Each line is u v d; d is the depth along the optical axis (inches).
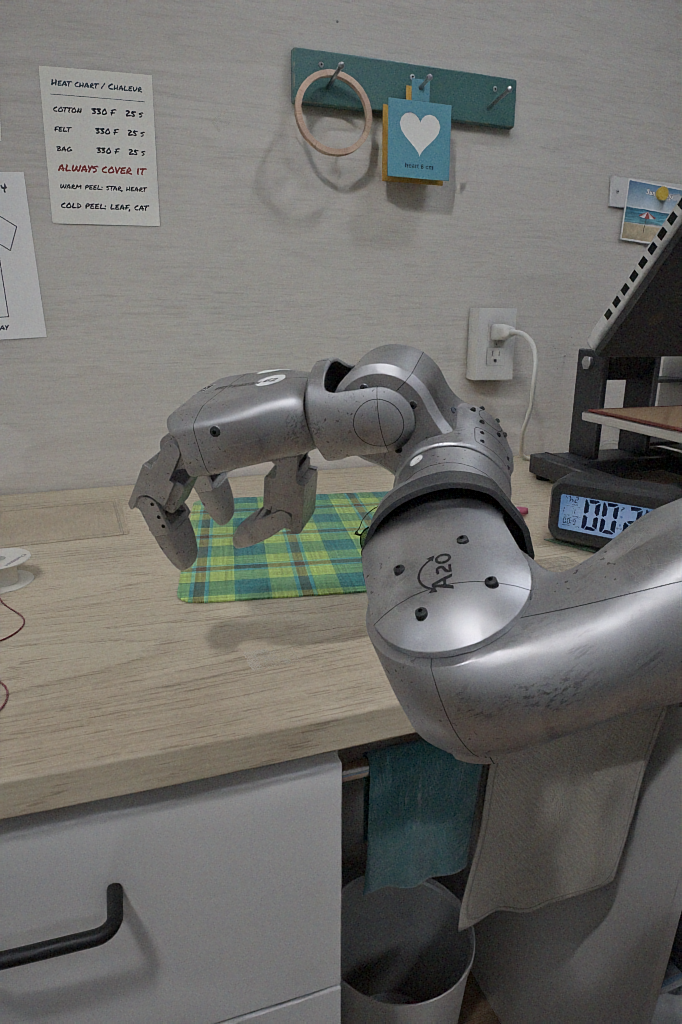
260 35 33.66
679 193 44.79
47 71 30.94
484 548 9.28
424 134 36.12
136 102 32.63
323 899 18.49
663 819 26.45
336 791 17.49
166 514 16.09
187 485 15.02
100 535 29.15
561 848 24.77
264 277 37.35
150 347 36.36
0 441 35.09
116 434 37.07
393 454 13.53
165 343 36.57
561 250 43.24
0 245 32.43
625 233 44.23
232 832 16.73
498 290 42.52
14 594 23.01
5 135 31.18
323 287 38.65
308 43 34.54
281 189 36.28
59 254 33.51
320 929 18.80
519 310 43.45
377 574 9.86
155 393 37.16
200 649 19.37
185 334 36.79
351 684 17.59
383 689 17.36
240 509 32.94
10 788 13.85
